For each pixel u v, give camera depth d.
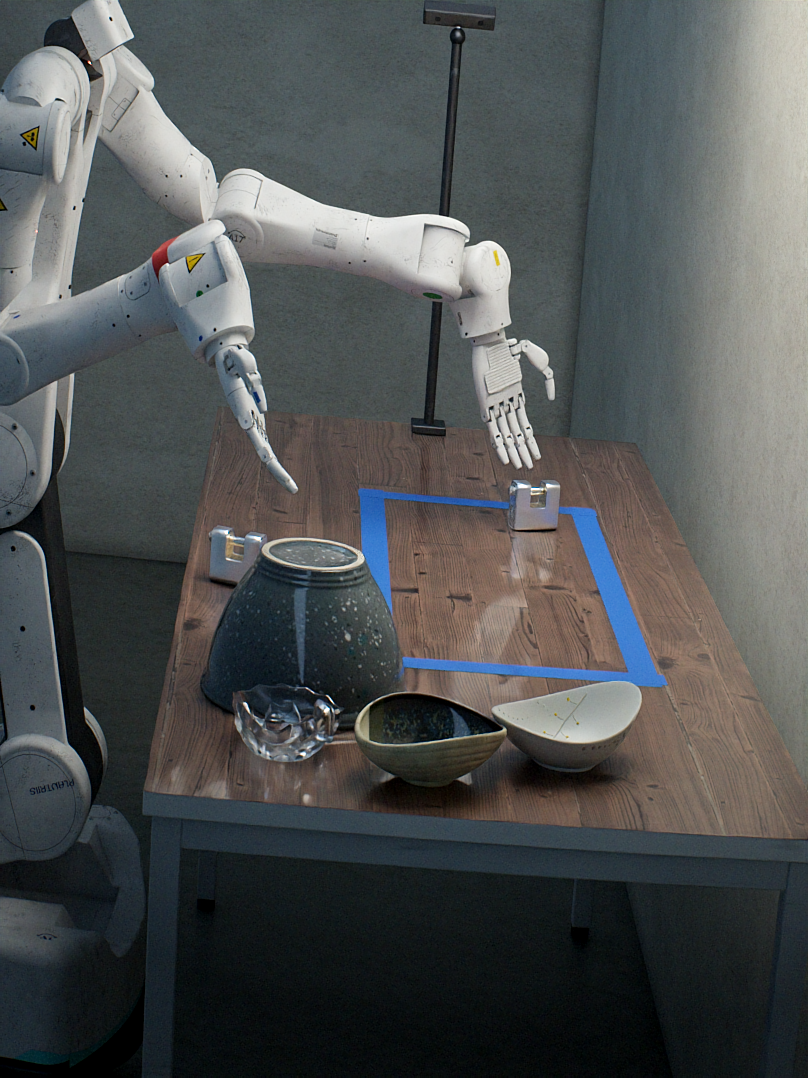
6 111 3.027
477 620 3.228
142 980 3.440
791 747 3.147
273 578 2.803
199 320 2.954
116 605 5.984
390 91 6.286
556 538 3.662
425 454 4.081
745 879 2.595
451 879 4.595
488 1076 3.834
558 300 6.382
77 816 3.311
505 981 4.185
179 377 6.341
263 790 2.563
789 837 2.587
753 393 3.645
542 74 6.307
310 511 3.660
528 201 6.345
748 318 3.739
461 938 4.340
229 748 2.671
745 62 3.940
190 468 6.372
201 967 4.099
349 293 6.343
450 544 3.569
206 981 4.050
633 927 4.463
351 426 4.218
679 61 4.751
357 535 3.561
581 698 2.814
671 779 2.726
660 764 2.769
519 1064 3.886
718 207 4.122
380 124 6.295
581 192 6.351
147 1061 2.566
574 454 4.193
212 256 2.974
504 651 3.113
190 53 6.240
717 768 2.774
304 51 6.259
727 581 3.752
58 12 6.205
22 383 3.099
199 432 6.362
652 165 5.062
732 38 4.095
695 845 2.575
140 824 4.674
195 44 6.238
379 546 3.518
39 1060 3.164
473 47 6.287
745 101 3.913
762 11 3.806
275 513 3.627
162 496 6.376
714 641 3.243
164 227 6.290
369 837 2.554
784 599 3.277
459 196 6.331
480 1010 4.064
